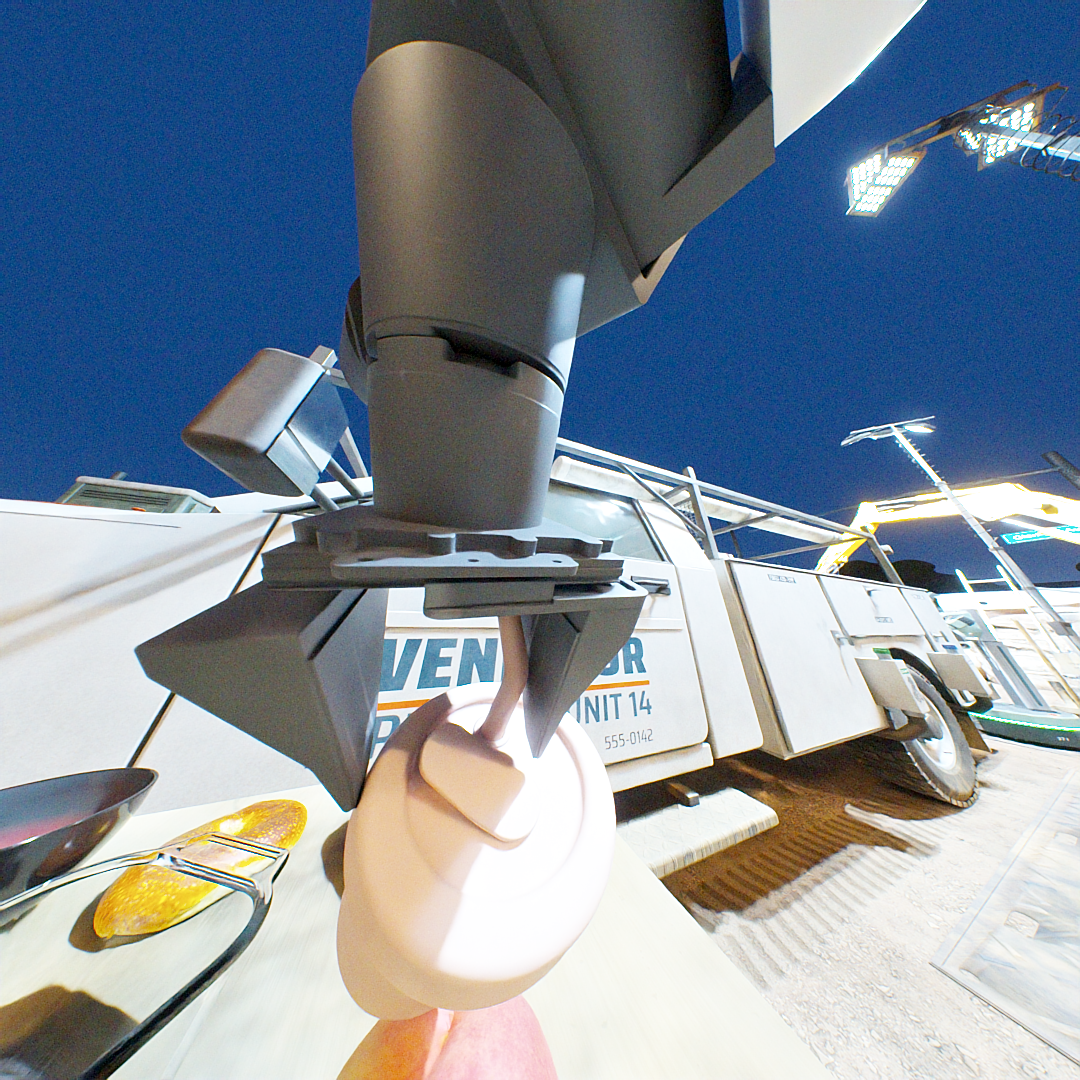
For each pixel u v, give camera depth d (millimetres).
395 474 66
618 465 1352
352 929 73
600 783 93
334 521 60
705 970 146
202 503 4325
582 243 61
